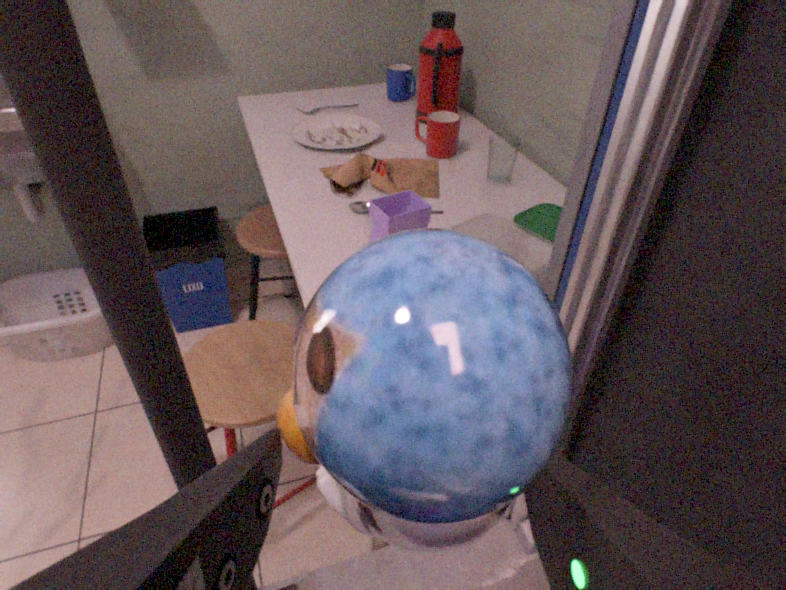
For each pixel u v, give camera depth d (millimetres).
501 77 1328
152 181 1755
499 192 1107
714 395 240
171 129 1675
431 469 63
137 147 1676
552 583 100
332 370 66
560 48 1091
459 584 383
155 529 80
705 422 249
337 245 942
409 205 889
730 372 230
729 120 205
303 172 1178
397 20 1691
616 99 363
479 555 400
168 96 1615
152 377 171
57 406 1581
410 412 61
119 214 138
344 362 65
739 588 68
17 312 1764
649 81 211
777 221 195
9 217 1682
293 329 1193
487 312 64
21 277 1760
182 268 1667
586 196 413
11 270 1787
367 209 1041
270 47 1622
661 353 261
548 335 68
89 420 1541
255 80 1666
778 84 184
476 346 62
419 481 64
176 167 1752
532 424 65
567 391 71
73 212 133
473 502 67
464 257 69
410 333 62
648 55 204
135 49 1514
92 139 125
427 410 61
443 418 61
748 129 198
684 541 78
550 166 1201
